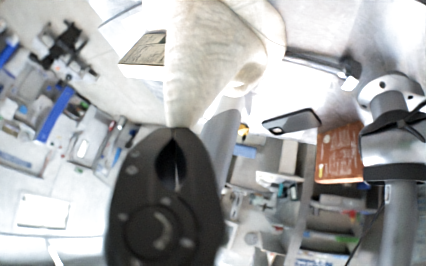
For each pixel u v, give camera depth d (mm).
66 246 3296
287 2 132
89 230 4339
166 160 119
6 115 1756
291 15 144
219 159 203
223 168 204
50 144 2954
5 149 1824
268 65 211
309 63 175
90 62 1876
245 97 266
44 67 1027
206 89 146
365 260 1443
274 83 265
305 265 2056
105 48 1504
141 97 2546
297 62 184
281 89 272
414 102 118
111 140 5070
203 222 65
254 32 174
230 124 224
